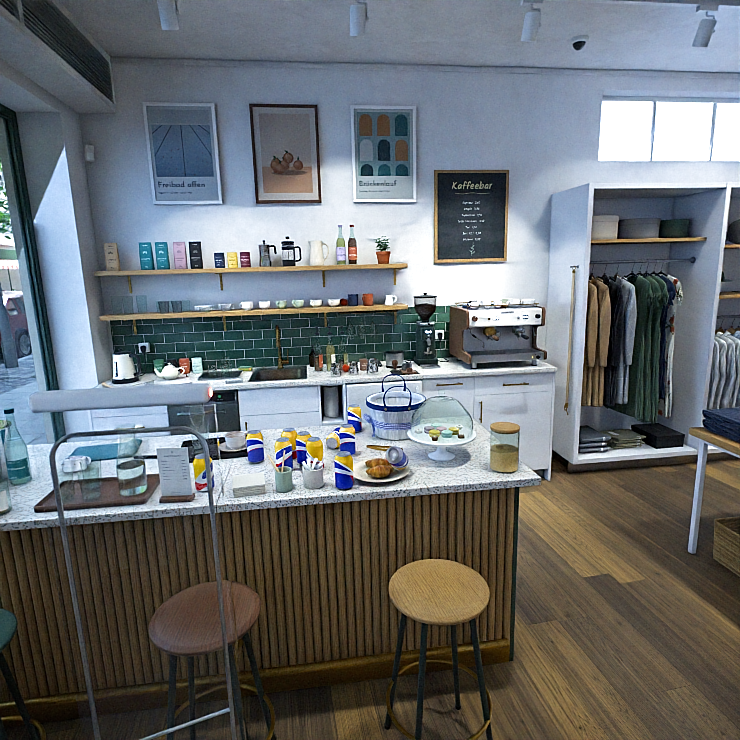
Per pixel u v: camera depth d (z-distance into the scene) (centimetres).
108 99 345.4
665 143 432.0
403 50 353.5
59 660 187.4
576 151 407.5
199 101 363.8
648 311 397.2
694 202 403.0
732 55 377.6
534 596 258.0
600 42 349.2
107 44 332.2
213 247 384.6
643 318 391.4
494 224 408.0
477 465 195.3
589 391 394.8
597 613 244.3
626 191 379.0
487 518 199.9
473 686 203.8
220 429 350.9
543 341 435.9
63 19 285.1
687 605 248.2
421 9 297.9
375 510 192.7
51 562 179.6
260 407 352.9
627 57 376.1
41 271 344.5
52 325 352.2
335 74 372.4
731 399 413.9
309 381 351.9
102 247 374.2
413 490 176.7
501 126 395.8
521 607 250.0
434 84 383.0
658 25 326.2
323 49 348.4
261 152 374.0
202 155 369.1
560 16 310.9
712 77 409.5
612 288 386.4
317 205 388.8
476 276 416.7
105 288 380.0
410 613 151.7
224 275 389.7
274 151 375.1
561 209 397.3
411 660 209.1
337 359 413.7
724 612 242.6
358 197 389.6
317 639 200.2
